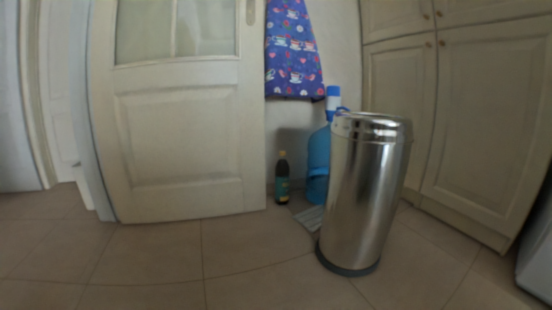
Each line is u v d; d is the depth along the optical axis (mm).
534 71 236
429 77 675
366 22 964
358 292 441
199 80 685
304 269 560
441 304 308
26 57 623
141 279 461
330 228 538
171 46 618
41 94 824
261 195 906
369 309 375
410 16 672
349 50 1041
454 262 433
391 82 906
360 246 474
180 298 425
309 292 467
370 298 411
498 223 384
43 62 766
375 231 453
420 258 510
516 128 327
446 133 639
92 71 523
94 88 546
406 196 925
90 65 513
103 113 586
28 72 666
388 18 803
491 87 399
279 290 481
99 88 554
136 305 363
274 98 964
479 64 425
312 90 874
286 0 750
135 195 713
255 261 603
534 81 243
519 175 323
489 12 315
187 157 752
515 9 229
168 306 390
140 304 370
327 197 557
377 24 892
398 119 379
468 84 494
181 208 797
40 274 311
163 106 668
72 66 505
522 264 234
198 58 660
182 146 734
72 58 495
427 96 707
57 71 849
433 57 626
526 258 227
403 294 391
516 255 320
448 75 577
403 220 755
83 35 481
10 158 685
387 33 843
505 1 249
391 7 757
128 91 603
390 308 359
